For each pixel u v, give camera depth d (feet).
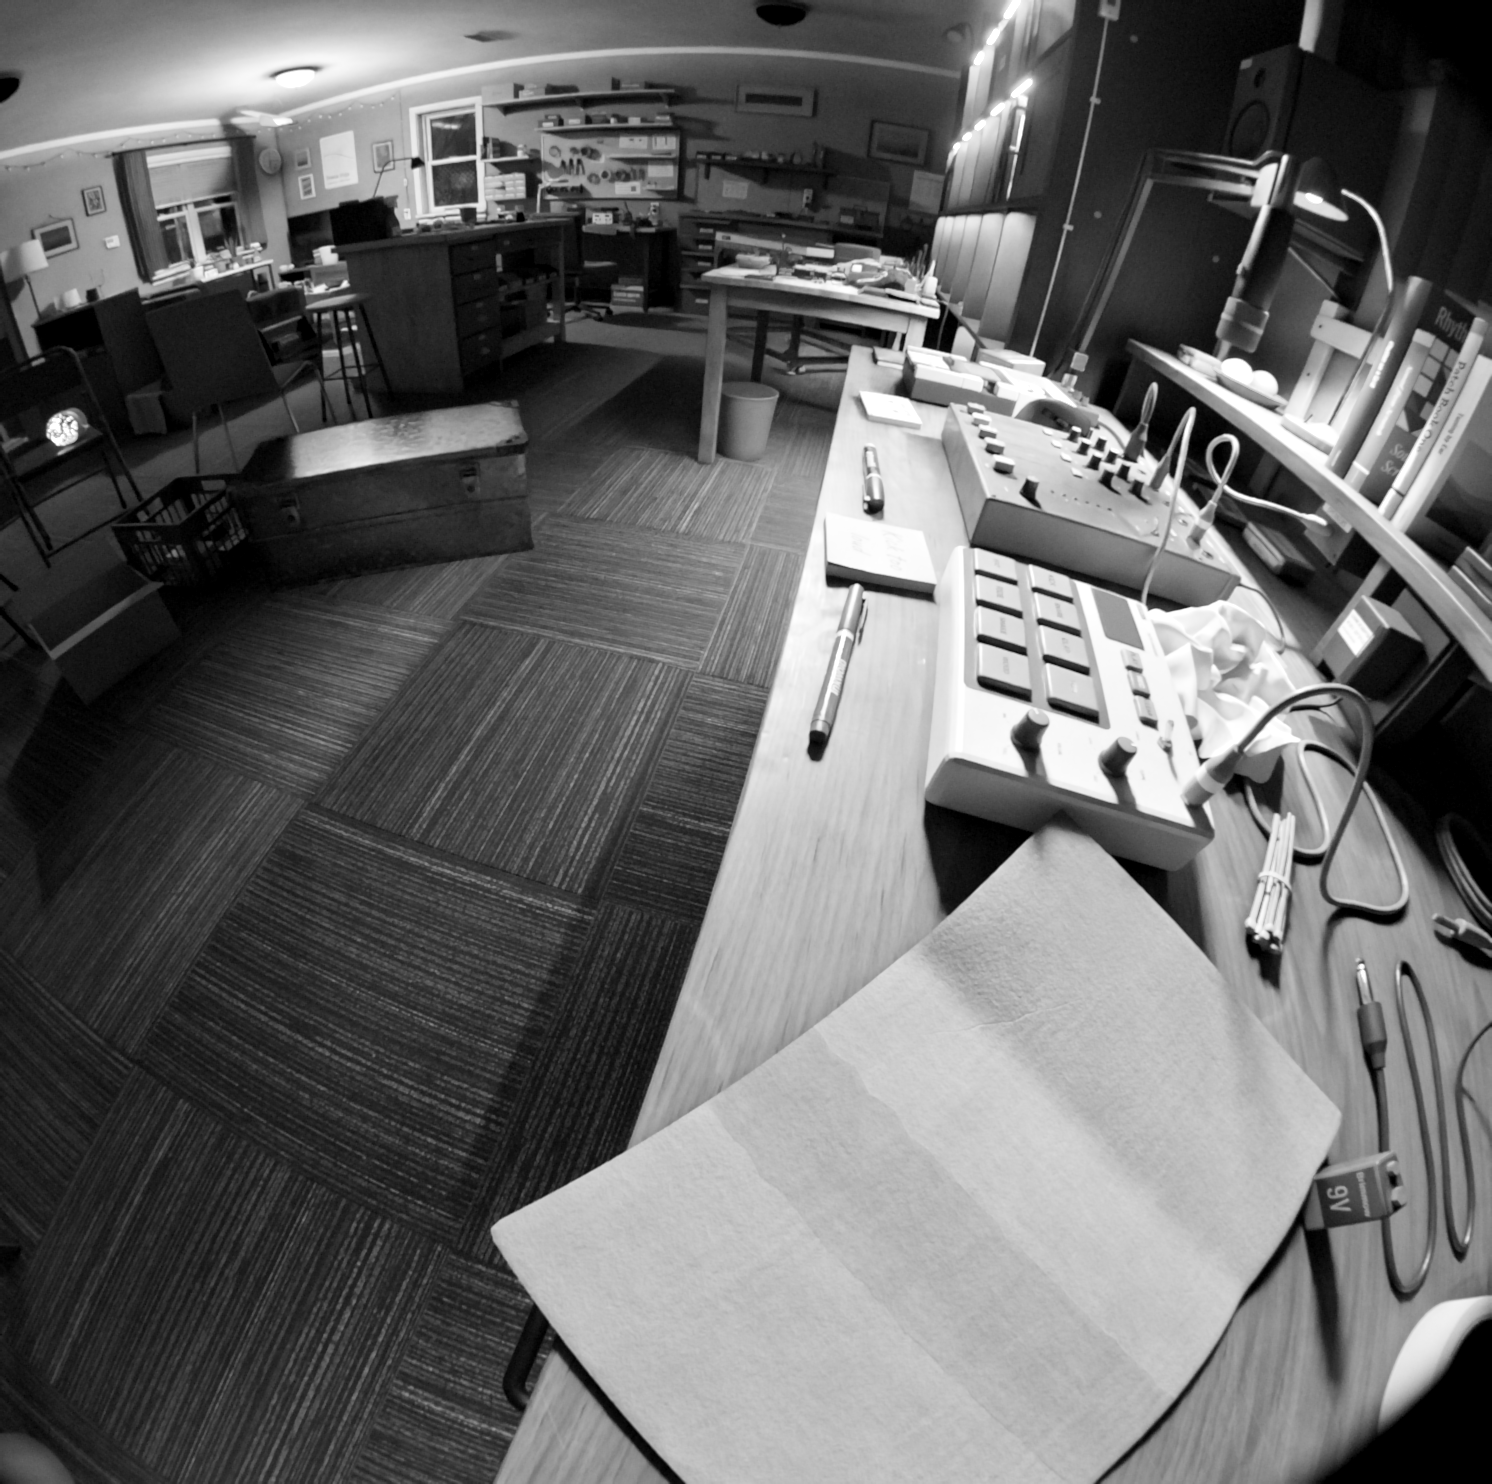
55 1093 2.121
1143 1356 0.323
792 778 0.946
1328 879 0.777
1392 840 0.807
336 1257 1.899
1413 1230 0.304
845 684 1.098
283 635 4.846
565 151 13.154
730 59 10.352
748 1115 0.592
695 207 13.787
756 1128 0.582
